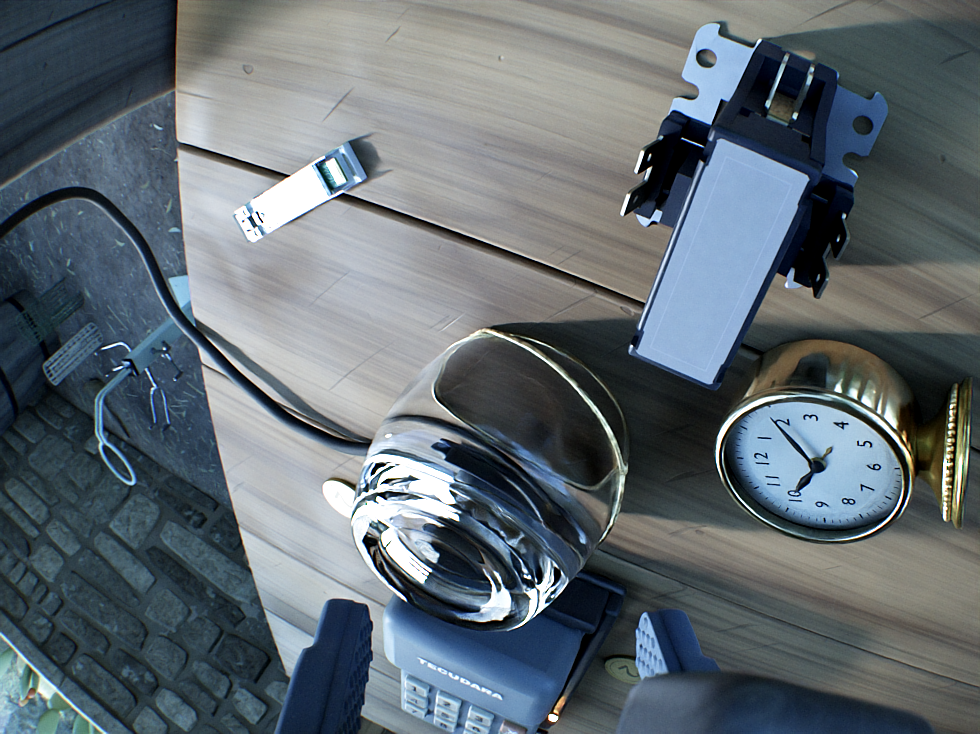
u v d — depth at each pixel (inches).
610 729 15.79
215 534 91.51
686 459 9.54
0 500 80.66
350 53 7.23
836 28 5.57
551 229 8.00
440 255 8.72
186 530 90.30
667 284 5.03
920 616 10.04
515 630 10.82
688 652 5.93
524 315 8.90
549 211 7.86
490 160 7.66
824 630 10.94
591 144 7.18
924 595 9.72
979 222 6.23
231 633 82.48
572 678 12.92
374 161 8.12
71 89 6.54
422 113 7.51
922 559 9.28
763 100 5.05
